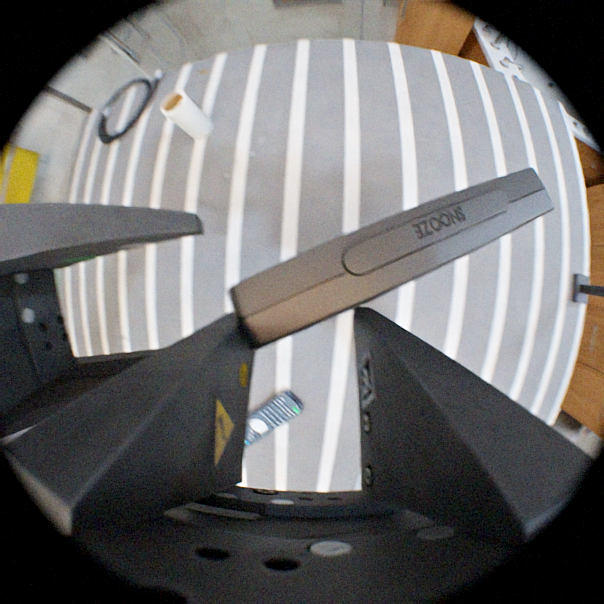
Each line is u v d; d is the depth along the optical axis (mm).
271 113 331
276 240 360
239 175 354
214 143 353
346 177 331
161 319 412
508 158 274
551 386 307
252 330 71
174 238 77
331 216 342
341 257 69
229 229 369
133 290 416
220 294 385
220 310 389
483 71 244
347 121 316
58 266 61
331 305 69
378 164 320
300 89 317
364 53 285
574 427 772
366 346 79
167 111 268
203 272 385
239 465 67
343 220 341
